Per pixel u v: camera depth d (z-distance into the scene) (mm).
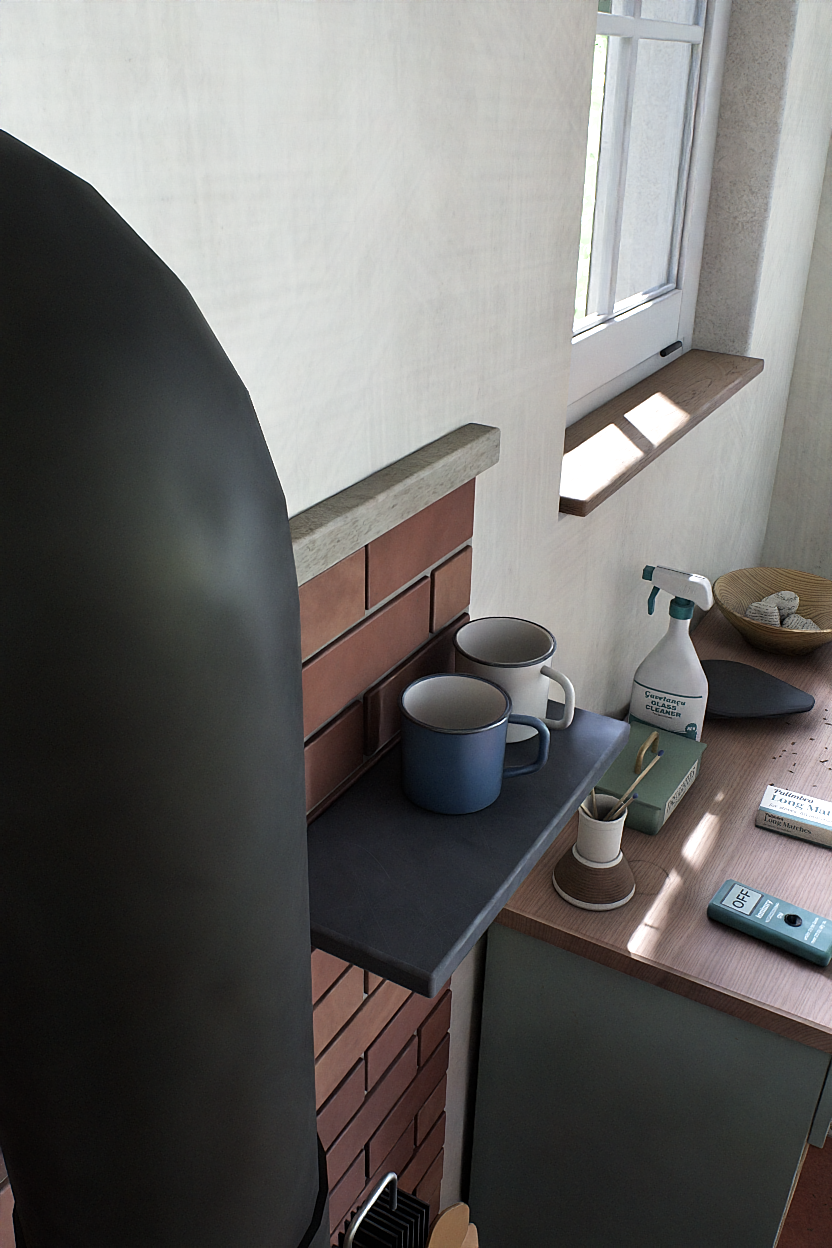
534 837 876
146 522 281
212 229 652
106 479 275
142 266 299
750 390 1954
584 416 1552
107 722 290
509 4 887
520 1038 1405
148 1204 379
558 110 1014
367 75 746
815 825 1406
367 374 841
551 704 1055
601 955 1261
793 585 1979
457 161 878
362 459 865
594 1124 1398
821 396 2232
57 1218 391
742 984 1198
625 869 1314
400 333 868
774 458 2292
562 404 1198
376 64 751
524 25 918
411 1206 810
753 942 1256
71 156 548
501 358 1037
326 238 752
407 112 799
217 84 624
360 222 783
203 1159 377
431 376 929
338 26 705
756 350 1922
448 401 966
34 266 275
